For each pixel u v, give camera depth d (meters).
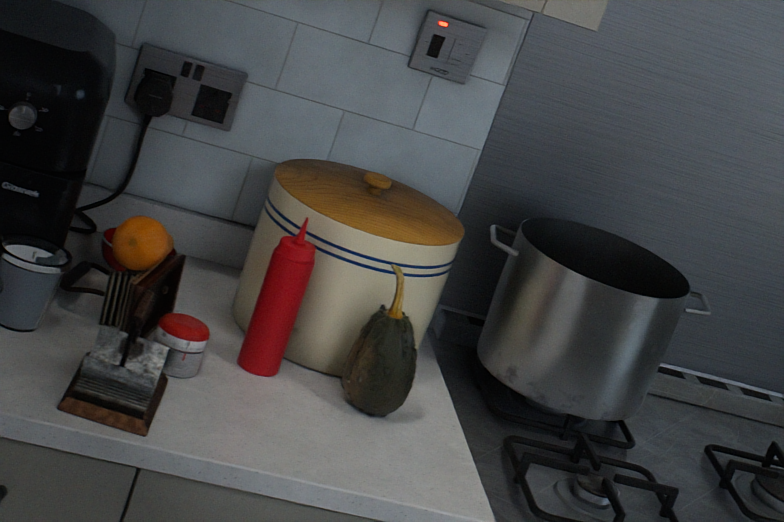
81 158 2.227
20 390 2.028
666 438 2.657
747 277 2.828
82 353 2.173
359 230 2.319
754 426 2.839
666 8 2.651
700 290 2.817
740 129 2.742
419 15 2.564
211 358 2.295
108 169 2.532
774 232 2.814
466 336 2.697
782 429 2.873
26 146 2.177
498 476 2.324
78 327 2.236
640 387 2.527
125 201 2.540
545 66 2.636
